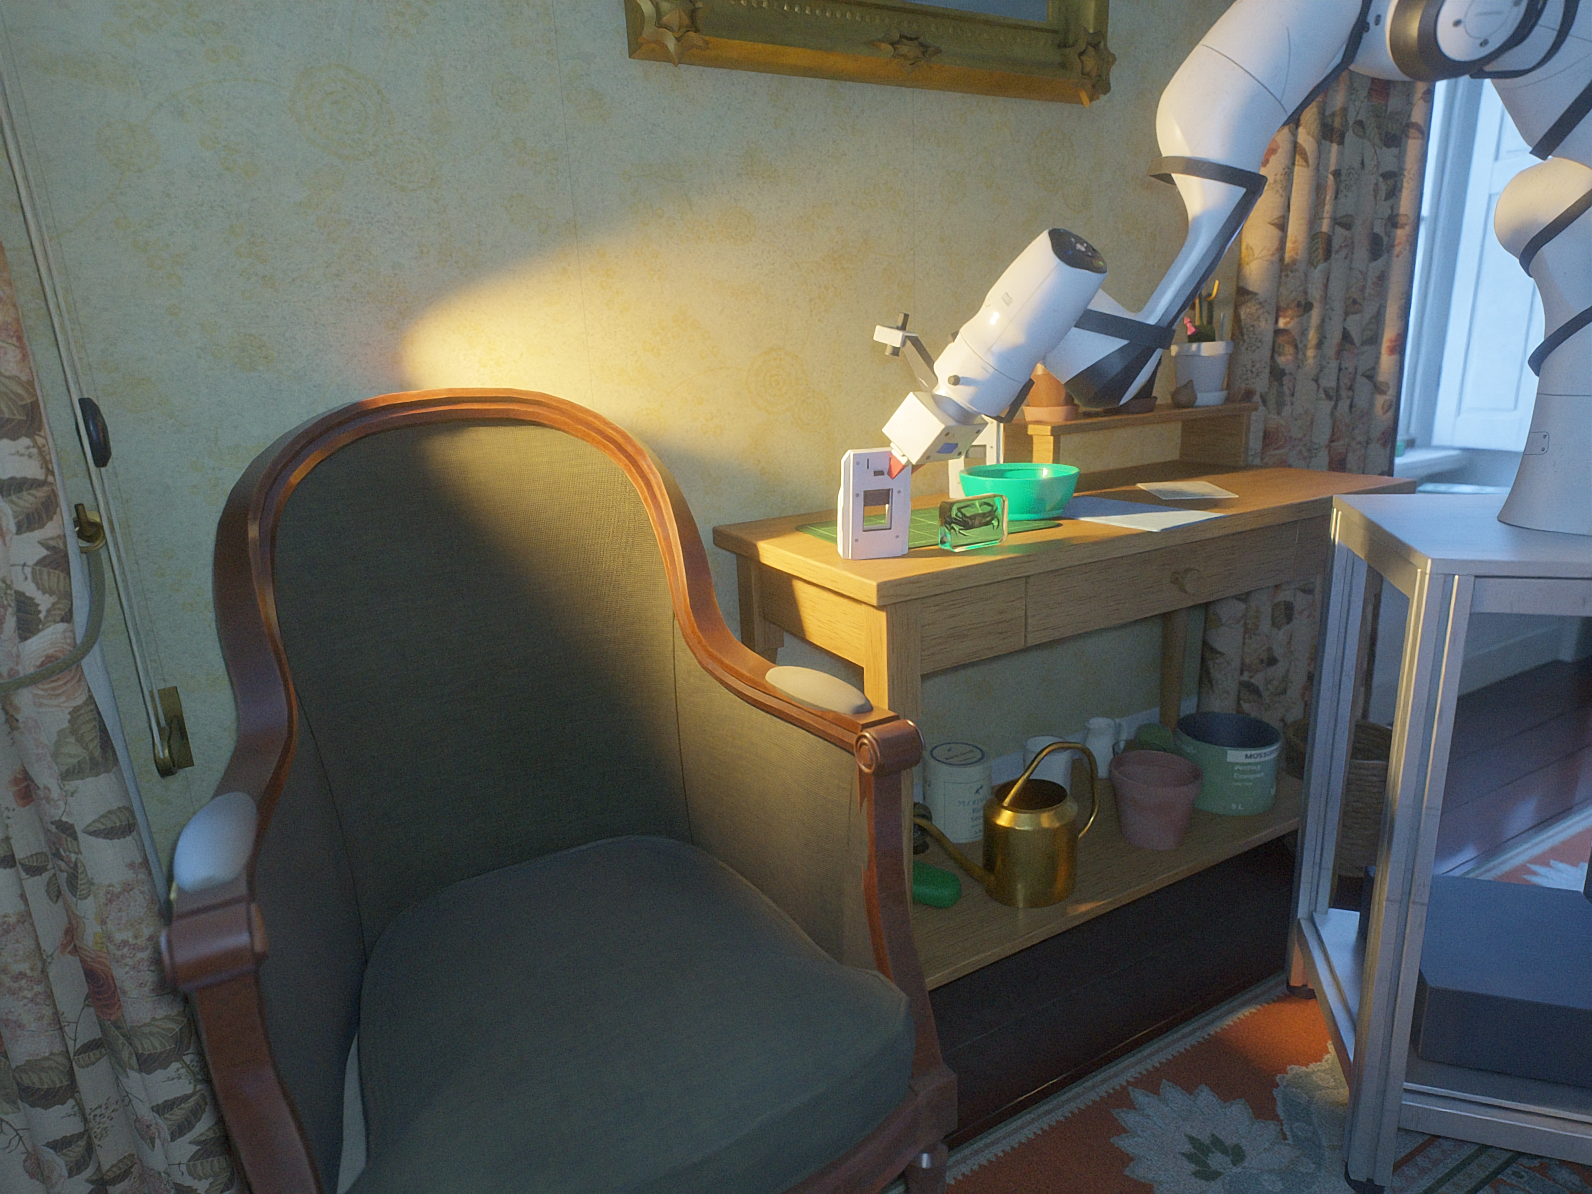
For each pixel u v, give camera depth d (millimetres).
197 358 1022
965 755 1506
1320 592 1829
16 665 873
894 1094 834
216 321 1023
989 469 1363
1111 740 1673
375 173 1067
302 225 1043
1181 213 1688
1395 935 1021
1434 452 2806
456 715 1106
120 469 1009
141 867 958
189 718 1088
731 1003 837
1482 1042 1086
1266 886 1725
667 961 891
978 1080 1308
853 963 970
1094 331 955
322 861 925
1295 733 1852
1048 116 1503
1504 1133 1044
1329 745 1329
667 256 1249
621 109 1182
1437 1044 1102
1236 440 1651
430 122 1083
